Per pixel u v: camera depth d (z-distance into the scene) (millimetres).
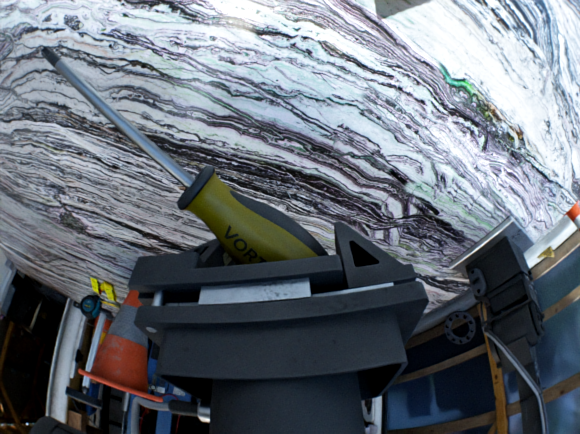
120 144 254
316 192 303
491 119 213
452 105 211
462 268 402
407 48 178
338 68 199
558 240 1674
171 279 97
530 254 1907
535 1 102
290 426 59
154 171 284
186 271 99
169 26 167
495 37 149
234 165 278
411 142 247
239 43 184
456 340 2594
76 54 168
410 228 344
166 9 155
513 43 147
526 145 227
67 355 744
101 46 169
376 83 206
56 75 179
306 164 275
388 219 332
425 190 293
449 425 2045
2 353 2252
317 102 224
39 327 4003
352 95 217
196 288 97
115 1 139
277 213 133
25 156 252
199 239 374
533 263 1959
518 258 312
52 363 656
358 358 70
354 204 315
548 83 162
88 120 227
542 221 323
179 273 99
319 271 92
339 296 83
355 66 196
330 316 80
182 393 1845
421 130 236
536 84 169
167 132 247
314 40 182
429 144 247
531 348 228
